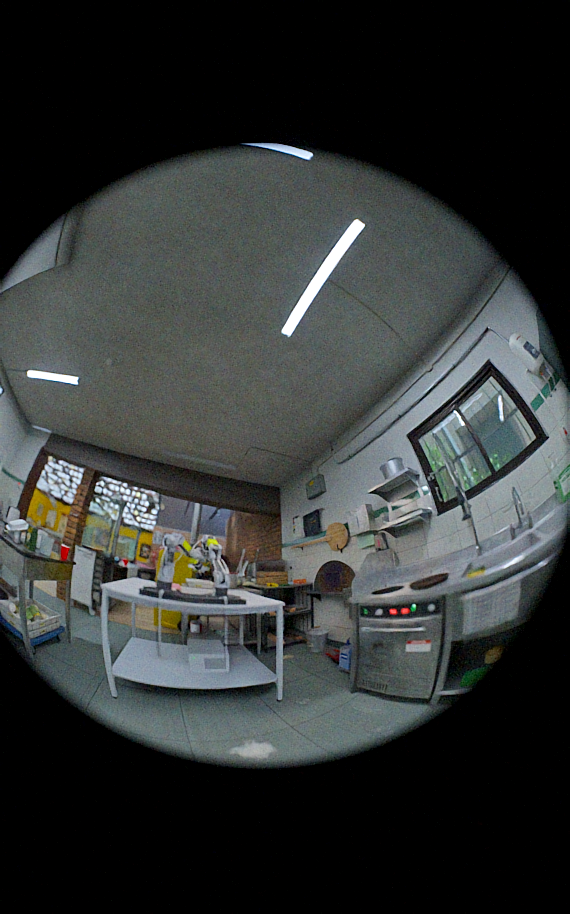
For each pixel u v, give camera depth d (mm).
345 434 2387
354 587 1000
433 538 1013
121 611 1839
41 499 5066
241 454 2848
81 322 940
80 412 1906
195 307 1137
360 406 2021
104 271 634
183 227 538
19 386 1132
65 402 1695
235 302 1135
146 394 1837
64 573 759
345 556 1842
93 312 913
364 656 610
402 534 1305
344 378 1721
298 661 1135
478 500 730
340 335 1341
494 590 187
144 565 3946
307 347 1471
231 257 817
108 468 2528
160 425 2276
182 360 1546
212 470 3251
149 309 1073
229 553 6044
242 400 1996
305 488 2982
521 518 330
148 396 1864
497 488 590
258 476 3430
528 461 345
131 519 7562
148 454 2832
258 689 671
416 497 1281
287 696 562
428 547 1026
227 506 3286
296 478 3312
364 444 1988
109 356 1345
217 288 1023
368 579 1074
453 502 966
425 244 386
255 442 2609
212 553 1208
